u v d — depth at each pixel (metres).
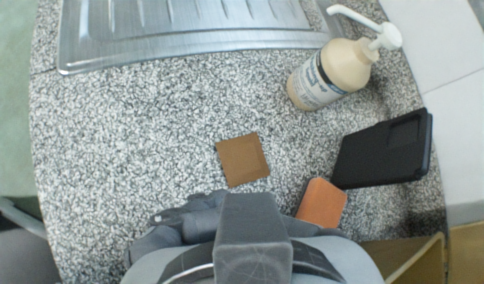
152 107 0.327
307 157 0.391
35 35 0.280
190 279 0.058
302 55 0.425
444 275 0.267
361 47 0.269
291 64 0.413
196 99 0.349
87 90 0.300
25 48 1.017
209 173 0.337
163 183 0.316
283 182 0.370
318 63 0.317
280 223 0.054
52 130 0.276
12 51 0.984
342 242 0.076
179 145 0.331
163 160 0.321
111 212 0.287
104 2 0.329
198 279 0.058
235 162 0.342
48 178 0.265
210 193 0.182
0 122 0.924
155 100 0.330
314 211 0.340
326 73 0.309
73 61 0.296
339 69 0.293
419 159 0.248
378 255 0.309
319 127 0.408
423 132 0.257
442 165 0.382
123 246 0.284
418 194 0.427
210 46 0.366
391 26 0.234
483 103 0.281
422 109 0.272
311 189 0.354
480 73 0.273
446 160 0.372
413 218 0.443
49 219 0.257
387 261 0.276
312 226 0.098
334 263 0.065
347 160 0.380
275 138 0.378
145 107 0.324
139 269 0.071
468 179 0.330
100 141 0.297
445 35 0.315
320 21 0.461
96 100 0.303
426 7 0.330
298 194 0.375
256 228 0.052
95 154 0.292
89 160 0.289
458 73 0.315
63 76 0.291
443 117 0.365
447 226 0.374
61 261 0.252
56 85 0.285
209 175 0.337
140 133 0.316
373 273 0.066
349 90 0.314
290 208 0.367
